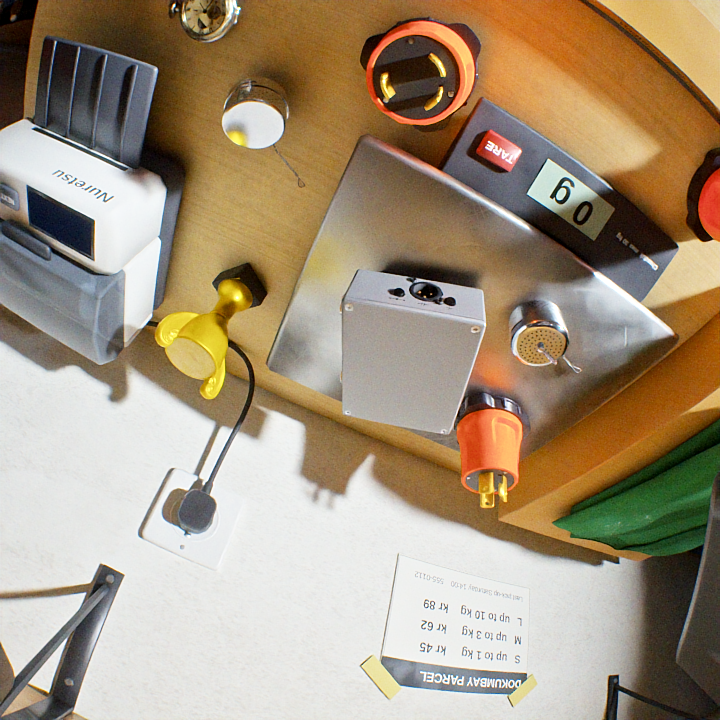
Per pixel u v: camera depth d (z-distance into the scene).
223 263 0.358
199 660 0.272
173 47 0.224
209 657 0.277
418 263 0.277
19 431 0.311
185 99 0.253
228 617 0.308
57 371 0.369
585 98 0.206
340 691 0.301
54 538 0.275
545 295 0.272
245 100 0.209
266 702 0.269
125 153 0.244
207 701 0.249
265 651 0.301
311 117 0.253
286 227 0.321
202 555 0.327
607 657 0.424
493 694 0.344
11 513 0.264
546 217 0.244
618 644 0.445
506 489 0.313
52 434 0.329
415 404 0.297
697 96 0.175
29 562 0.249
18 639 0.199
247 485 0.400
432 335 0.247
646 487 0.318
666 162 0.216
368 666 0.325
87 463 0.333
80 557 0.278
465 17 0.189
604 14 0.162
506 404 0.346
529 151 0.224
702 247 0.248
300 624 0.331
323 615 0.346
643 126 0.205
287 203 0.305
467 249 0.261
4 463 0.285
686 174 0.216
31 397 0.337
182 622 0.287
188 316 0.294
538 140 0.220
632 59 0.177
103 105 0.218
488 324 0.301
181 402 0.423
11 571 0.234
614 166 0.231
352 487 0.454
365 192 0.247
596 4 0.155
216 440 0.416
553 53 0.192
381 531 0.433
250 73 0.235
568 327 0.286
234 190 0.304
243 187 0.301
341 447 0.482
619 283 0.262
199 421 0.420
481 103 0.213
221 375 0.320
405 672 0.333
